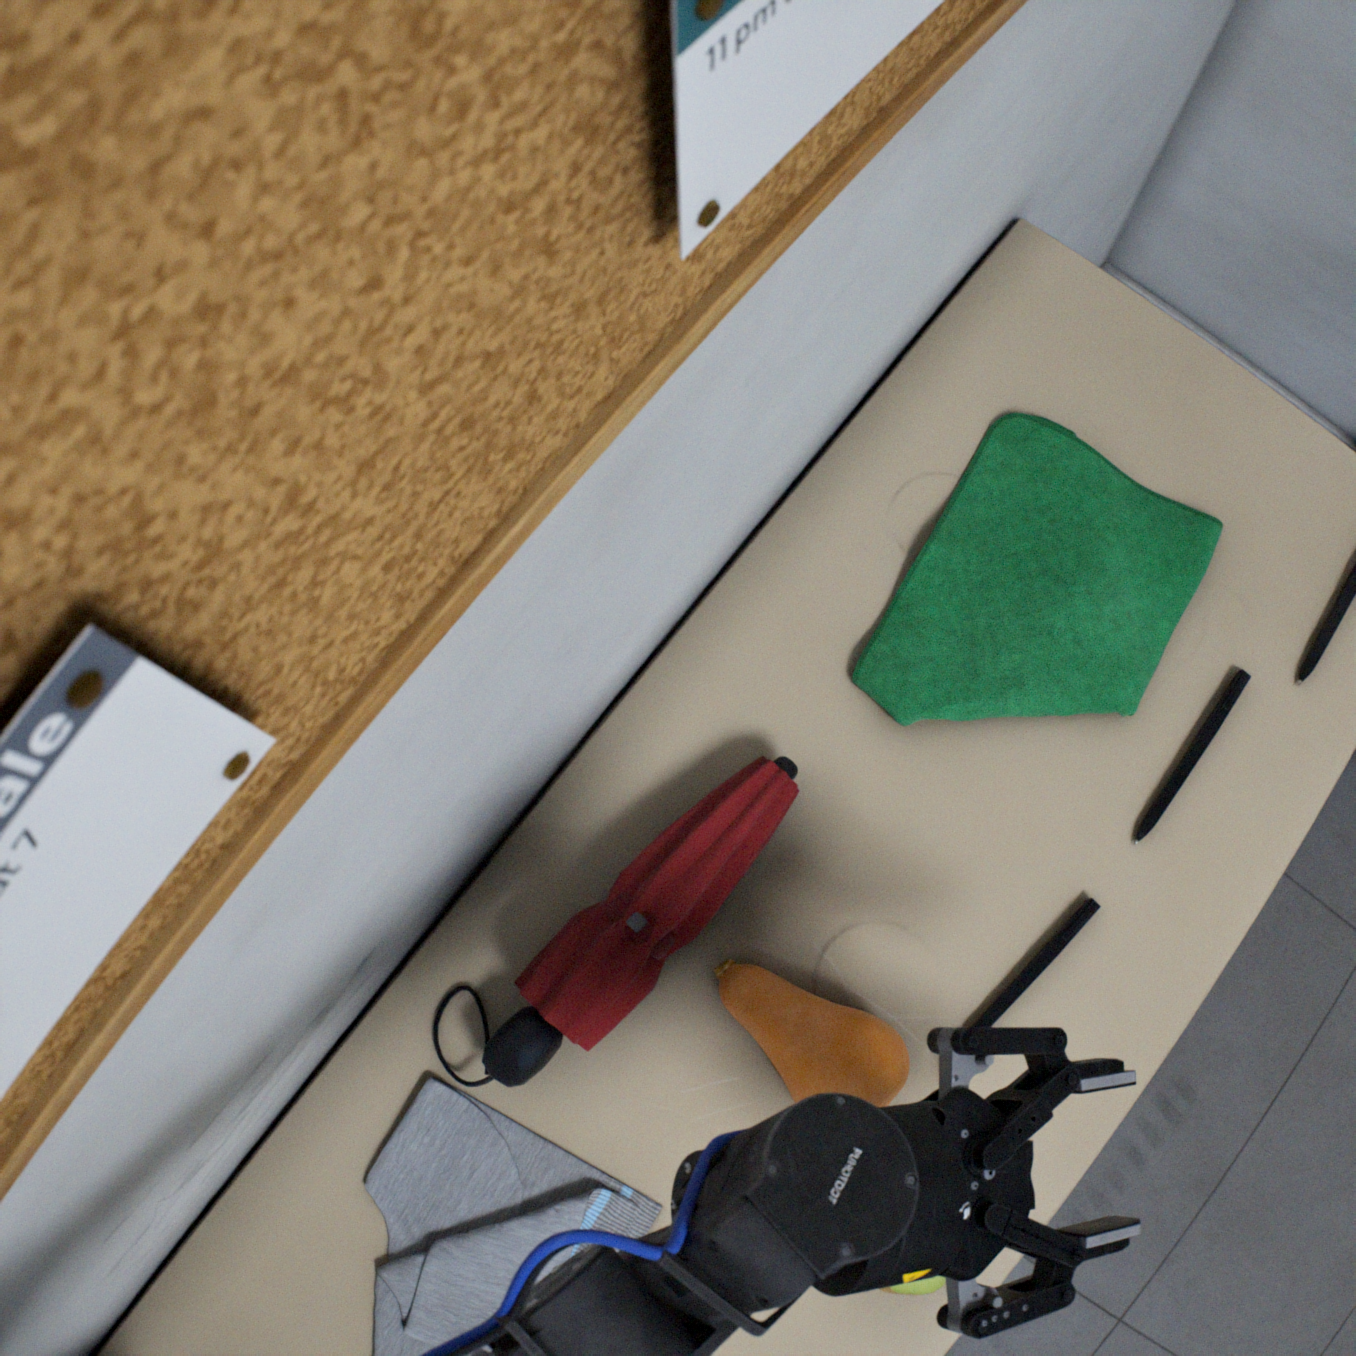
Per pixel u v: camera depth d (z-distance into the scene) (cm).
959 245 74.6
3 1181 33.9
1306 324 144.3
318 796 42.9
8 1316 46.0
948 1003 69.7
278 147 19.1
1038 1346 135.9
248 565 27.4
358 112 20.2
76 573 21.8
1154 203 145.6
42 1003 27.8
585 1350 36.7
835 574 76.2
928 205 61.7
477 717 53.5
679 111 27.2
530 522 39.6
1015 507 76.7
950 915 71.0
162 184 17.3
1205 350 80.5
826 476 77.8
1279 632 75.4
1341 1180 140.4
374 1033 69.1
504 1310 36.1
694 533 65.5
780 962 70.3
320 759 37.2
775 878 71.5
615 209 31.3
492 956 70.3
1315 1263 137.6
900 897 71.3
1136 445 78.6
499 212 26.7
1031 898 71.2
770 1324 36.2
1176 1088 144.0
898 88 43.1
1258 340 153.4
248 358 22.4
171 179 17.4
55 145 14.8
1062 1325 136.5
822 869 71.7
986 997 69.8
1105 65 75.8
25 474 18.8
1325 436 79.0
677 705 74.1
